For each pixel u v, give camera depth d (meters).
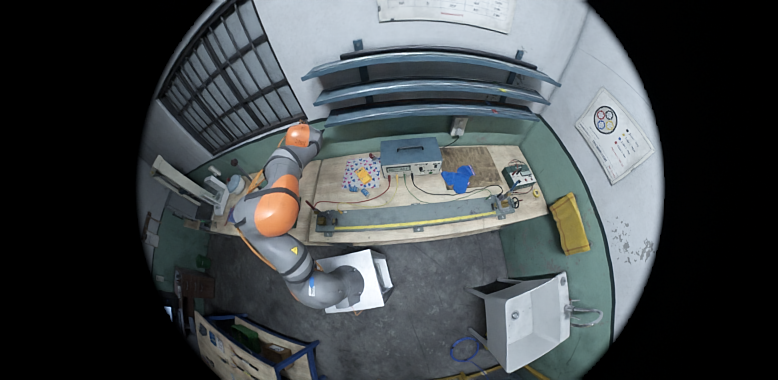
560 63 0.437
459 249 1.575
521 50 0.462
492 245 1.555
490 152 1.127
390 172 0.974
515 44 0.443
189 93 0.309
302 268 0.397
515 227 1.302
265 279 1.412
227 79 0.436
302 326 1.158
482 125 0.980
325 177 1.090
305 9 0.291
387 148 0.967
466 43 0.497
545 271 0.822
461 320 1.187
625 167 0.237
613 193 0.326
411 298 1.357
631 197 0.208
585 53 0.256
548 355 0.422
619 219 0.277
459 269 1.468
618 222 0.281
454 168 1.063
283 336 1.046
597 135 0.388
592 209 0.473
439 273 1.468
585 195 0.529
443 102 0.755
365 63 0.463
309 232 0.918
